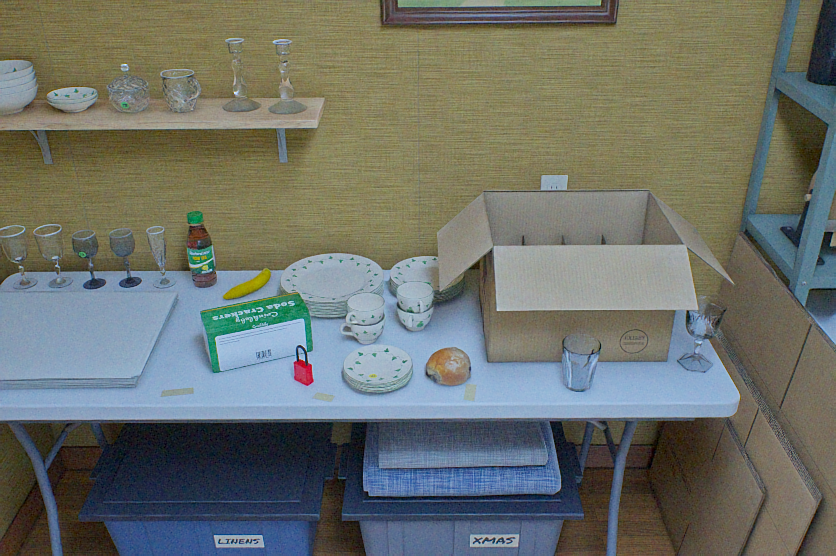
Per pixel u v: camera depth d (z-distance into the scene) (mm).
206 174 2126
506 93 2018
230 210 2175
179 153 2098
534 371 1795
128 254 2241
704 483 2130
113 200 2163
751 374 2004
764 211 2170
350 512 1998
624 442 1891
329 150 2092
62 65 1989
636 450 2556
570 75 1995
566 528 2365
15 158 2107
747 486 1890
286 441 2228
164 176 2129
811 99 1773
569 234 2008
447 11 1904
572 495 2043
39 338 1877
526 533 2047
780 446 1787
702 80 2000
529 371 1795
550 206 1971
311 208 2171
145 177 2130
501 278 1646
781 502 1761
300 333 1837
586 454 2392
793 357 1808
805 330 1764
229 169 2119
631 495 2481
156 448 2207
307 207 2170
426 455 1974
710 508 2079
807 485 1673
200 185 2141
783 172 2116
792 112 2038
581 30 1943
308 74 1997
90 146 2090
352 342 1906
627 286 1634
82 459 2585
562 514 1989
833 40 1812
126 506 2023
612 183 2133
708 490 2101
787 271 1895
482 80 2002
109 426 2535
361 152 2094
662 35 1948
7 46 1967
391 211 2175
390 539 2062
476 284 2149
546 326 1778
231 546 2085
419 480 1990
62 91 1965
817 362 1706
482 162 2106
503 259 1667
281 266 2257
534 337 1792
